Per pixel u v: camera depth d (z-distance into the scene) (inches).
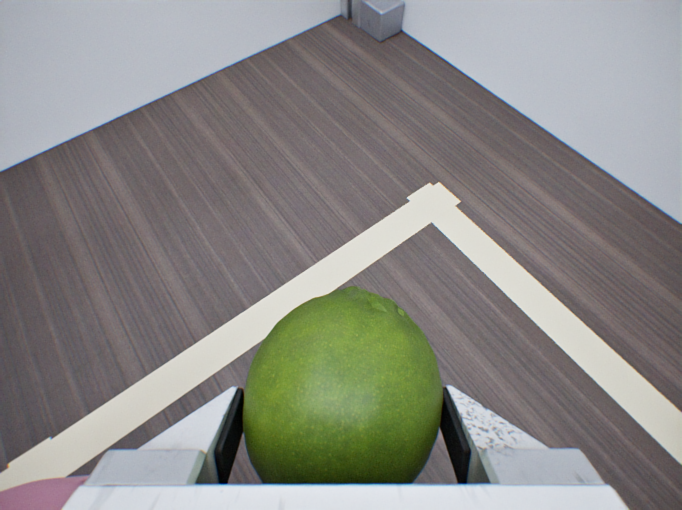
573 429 9.88
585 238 12.60
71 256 13.04
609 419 9.97
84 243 13.28
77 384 10.94
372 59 17.59
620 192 13.44
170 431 4.03
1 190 14.61
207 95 16.82
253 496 2.75
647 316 11.25
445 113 15.69
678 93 10.81
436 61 17.34
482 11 14.46
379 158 14.64
